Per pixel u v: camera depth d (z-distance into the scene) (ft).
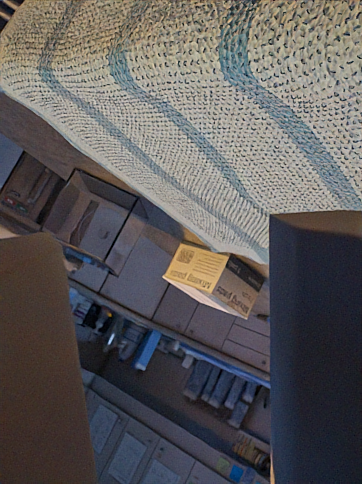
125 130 1.270
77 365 0.211
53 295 0.187
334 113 0.782
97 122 1.309
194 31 0.833
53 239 0.223
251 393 11.352
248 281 2.065
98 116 1.267
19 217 5.745
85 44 1.067
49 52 1.169
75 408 0.206
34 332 0.170
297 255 0.204
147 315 11.709
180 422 12.557
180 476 10.626
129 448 11.669
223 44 0.790
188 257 2.078
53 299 0.187
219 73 0.815
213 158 1.174
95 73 1.037
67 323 0.201
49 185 10.442
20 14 1.338
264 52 0.740
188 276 2.033
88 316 13.511
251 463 10.582
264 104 0.858
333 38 0.659
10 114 1.646
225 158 1.137
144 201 1.863
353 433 0.188
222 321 10.556
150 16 0.947
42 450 0.173
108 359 14.879
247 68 0.772
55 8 1.245
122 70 0.972
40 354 0.174
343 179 0.975
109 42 0.999
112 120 1.248
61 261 0.197
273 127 0.915
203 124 1.037
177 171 1.365
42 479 0.172
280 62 0.727
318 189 1.058
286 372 0.247
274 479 0.320
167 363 13.589
